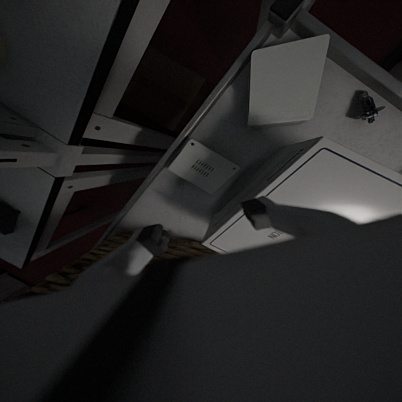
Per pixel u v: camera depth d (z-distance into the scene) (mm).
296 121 176
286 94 165
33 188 299
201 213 296
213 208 285
